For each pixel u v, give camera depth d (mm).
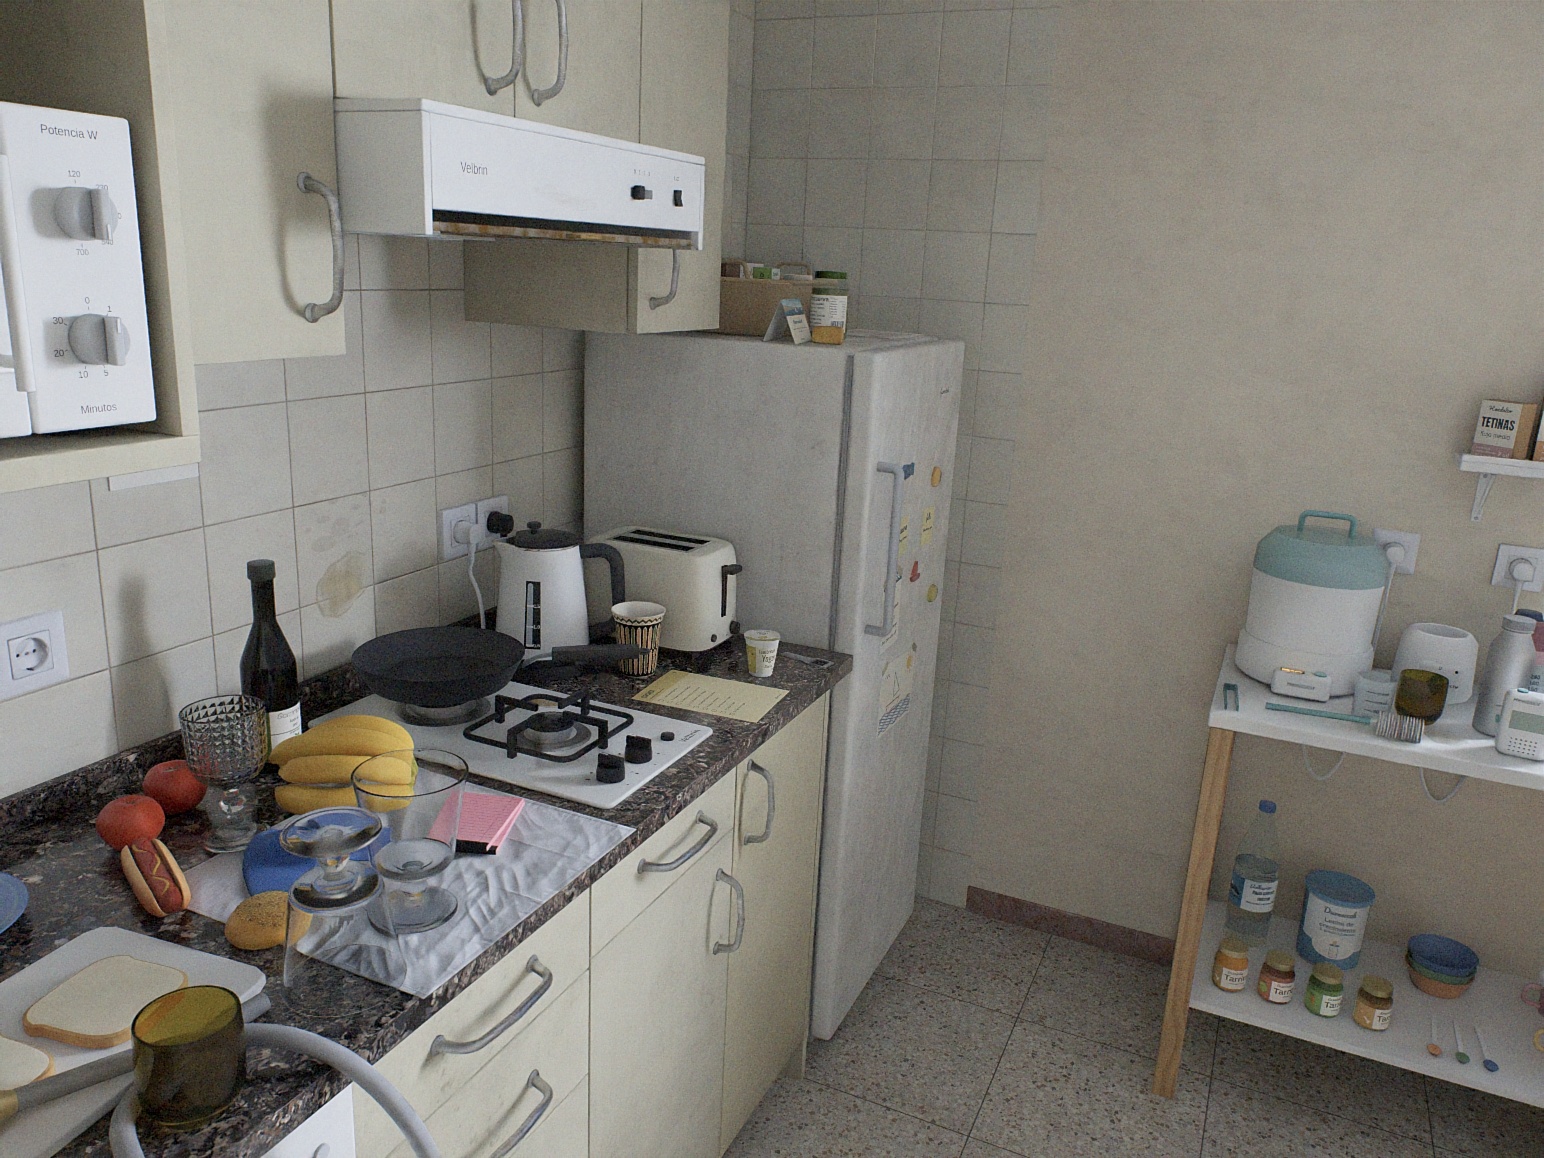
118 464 946
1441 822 2415
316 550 1691
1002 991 2609
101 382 934
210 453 1499
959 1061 2372
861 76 2580
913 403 2150
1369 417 2305
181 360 984
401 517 1843
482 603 1974
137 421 970
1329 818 2509
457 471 1951
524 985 1299
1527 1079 2067
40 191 867
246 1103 924
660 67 1719
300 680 1701
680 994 1693
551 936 1336
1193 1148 2165
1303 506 2392
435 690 1585
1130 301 2446
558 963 1360
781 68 2653
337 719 1449
